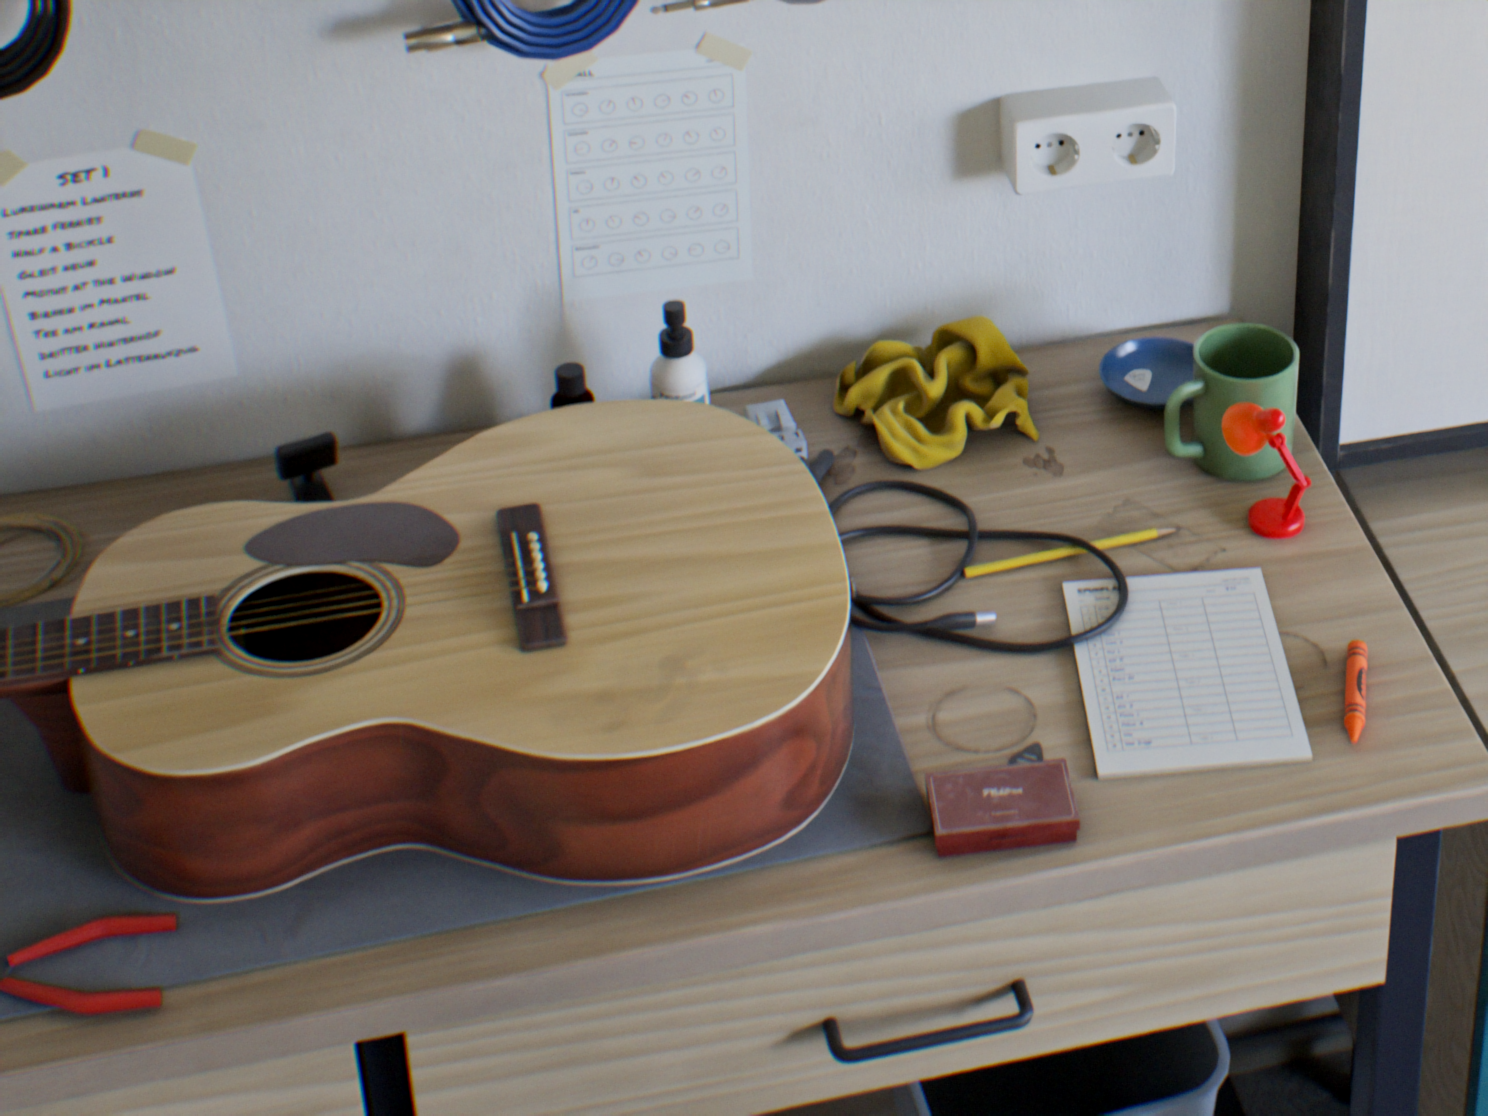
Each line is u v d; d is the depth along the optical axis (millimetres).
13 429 2298
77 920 1929
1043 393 2471
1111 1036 2111
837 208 2422
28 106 2177
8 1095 1831
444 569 2073
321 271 2311
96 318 2273
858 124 2390
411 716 1944
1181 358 2506
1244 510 2346
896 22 2356
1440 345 2584
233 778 1902
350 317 2338
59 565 2237
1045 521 2325
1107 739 2109
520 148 2311
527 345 2398
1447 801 2081
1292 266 2587
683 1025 1985
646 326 2422
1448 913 2553
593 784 1929
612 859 1961
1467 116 2475
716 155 2365
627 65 2303
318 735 1925
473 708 1953
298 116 2243
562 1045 1962
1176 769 2087
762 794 1982
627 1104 2004
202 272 2281
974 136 2428
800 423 2424
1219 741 2111
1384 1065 2239
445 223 2323
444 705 1954
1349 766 2100
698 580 2072
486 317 2374
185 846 1922
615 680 1981
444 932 1936
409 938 1929
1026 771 2053
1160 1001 2109
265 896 1953
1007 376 2467
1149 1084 2618
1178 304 2570
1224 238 2551
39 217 2220
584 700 1963
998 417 2391
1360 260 2519
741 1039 2007
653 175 2356
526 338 2394
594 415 2232
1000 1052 2086
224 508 2122
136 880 1955
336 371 2357
